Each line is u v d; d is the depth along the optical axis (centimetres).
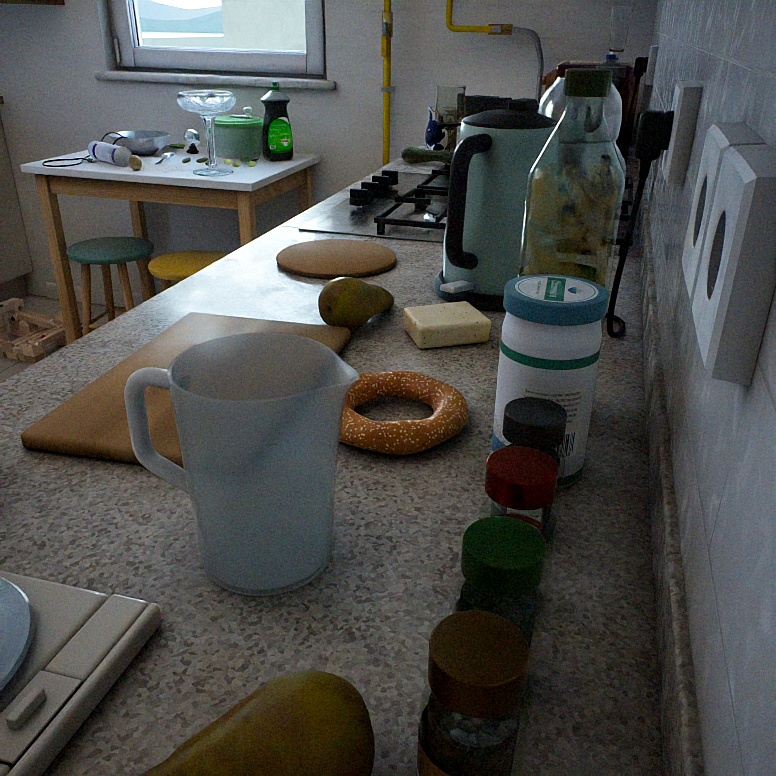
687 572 40.1
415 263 111.5
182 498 55.9
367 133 287.7
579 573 48.8
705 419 40.8
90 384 69.6
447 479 58.7
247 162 276.5
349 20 272.8
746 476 29.7
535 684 40.6
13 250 345.9
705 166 41.3
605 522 53.9
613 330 87.8
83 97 315.2
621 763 36.5
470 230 91.7
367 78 279.3
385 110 276.5
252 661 41.8
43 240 351.0
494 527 37.5
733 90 48.0
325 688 32.6
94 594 44.3
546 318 51.1
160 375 45.9
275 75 295.1
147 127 312.6
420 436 60.5
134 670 41.2
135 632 41.7
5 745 35.2
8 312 315.1
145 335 84.7
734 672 27.7
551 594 47.0
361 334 85.8
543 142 87.6
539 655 42.5
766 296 29.5
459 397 65.9
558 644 43.3
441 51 268.3
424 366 78.0
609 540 52.0
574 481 57.8
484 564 35.2
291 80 284.4
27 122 327.5
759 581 25.9
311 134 294.1
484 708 29.1
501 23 259.3
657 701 39.8
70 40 306.4
